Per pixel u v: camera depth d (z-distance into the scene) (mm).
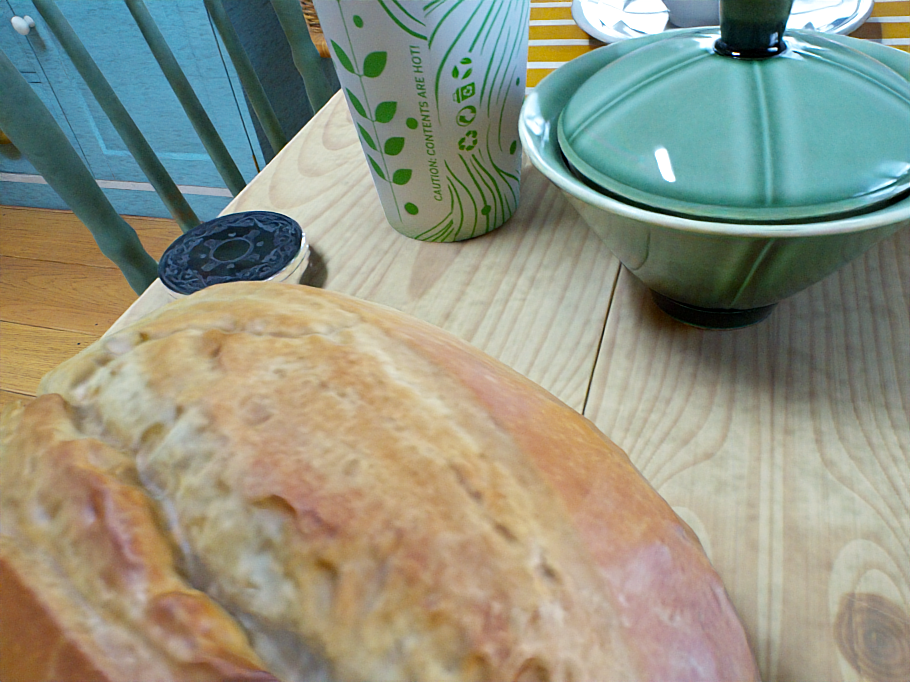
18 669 83
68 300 1612
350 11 208
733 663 96
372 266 259
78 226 1855
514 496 91
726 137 161
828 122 159
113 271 1679
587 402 200
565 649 83
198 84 1530
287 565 84
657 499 104
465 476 91
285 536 85
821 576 156
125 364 111
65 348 1485
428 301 241
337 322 111
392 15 204
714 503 172
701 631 94
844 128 158
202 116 646
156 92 1572
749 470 178
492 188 254
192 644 78
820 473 175
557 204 276
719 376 202
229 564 86
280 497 86
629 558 92
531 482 93
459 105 226
